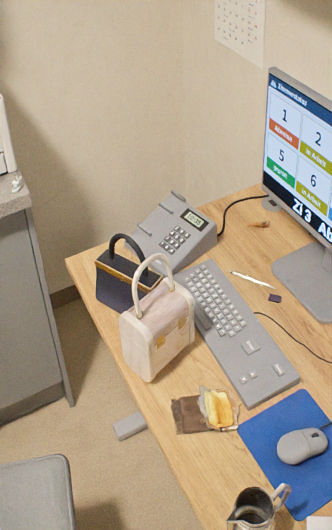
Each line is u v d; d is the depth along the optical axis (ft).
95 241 7.822
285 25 4.890
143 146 7.405
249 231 5.185
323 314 4.320
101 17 6.164
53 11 5.844
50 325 5.931
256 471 3.425
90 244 7.804
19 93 6.145
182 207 5.099
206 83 6.628
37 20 5.807
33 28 5.832
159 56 6.813
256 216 5.348
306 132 4.136
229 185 6.874
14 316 5.611
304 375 3.958
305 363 4.037
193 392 3.897
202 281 4.609
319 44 4.549
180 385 3.946
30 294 5.574
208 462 3.490
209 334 4.220
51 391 6.772
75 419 6.665
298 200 4.509
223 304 4.406
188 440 3.615
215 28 6.027
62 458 4.607
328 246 4.332
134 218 7.967
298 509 3.204
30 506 4.215
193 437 3.631
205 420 3.610
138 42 6.568
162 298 3.893
